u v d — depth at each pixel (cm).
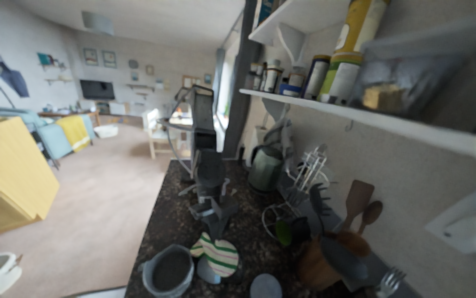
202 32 224.0
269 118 80.8
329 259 19.0
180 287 24.0
